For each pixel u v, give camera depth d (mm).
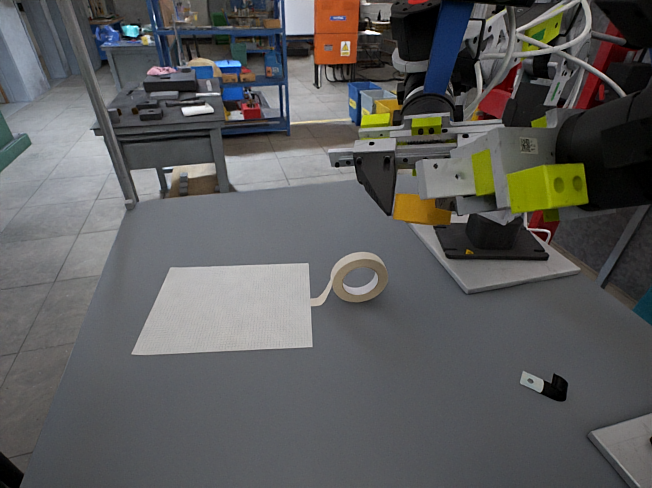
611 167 166
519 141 185
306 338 584
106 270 722
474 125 353
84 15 6760
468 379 525
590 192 188
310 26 6377
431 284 696
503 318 624
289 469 424
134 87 2392
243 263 744
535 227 1830
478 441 453
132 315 623
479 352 565
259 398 498
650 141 151
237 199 973
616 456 426
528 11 489
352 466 427
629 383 522
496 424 471
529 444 450
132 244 797
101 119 816
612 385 519
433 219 315
